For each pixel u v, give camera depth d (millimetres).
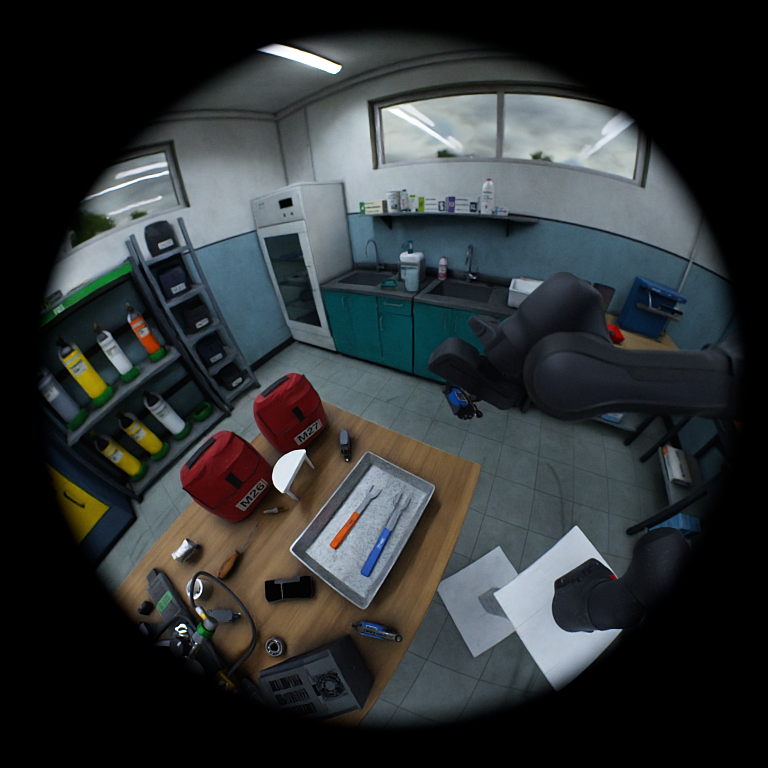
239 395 2286
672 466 994
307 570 482
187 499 1389
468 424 1848
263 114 1429
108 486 1101
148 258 1271
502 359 337
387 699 568
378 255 2254
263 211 1824
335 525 571
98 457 1174
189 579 420
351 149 1623
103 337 1009
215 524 558
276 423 645
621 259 1218
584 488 1308
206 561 470
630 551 907
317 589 447
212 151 1299
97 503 882
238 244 1943
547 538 1119
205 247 1669
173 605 339
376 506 610
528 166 1181
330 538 544
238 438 559
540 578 445
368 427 832
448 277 2046
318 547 525
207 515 577
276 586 434
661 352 139
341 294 2034
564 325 262
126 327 1263
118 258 1058
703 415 111
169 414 1588
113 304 1135
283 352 2873
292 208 1675
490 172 1333
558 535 1117
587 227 1233
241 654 300
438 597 969
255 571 469
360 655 331
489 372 389
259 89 993
